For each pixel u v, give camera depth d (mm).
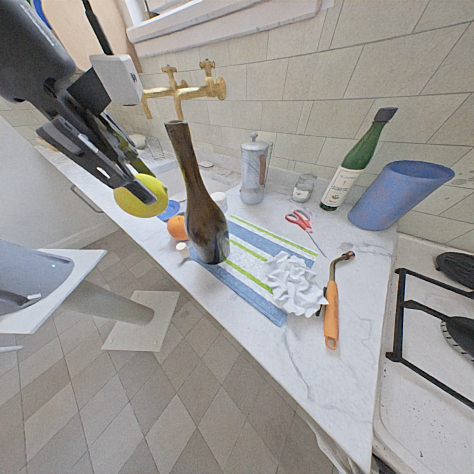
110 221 1701
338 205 442
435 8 256
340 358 221
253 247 370
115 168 156
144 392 832
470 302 311
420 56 283
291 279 292
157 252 379
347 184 386
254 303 274
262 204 510
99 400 825
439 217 394
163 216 810
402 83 309
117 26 609
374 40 300
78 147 133
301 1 319
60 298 482
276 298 258
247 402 786
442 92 291
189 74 573
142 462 690
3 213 1173
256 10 364
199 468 671
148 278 1319
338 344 232
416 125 328
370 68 320
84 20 554
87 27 563
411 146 348
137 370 896
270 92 446
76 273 544
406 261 380
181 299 1172
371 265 325
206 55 497
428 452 196
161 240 409
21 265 446
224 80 507
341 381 205
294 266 325
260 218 457
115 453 711
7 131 1037
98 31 119
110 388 853
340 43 324
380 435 202
